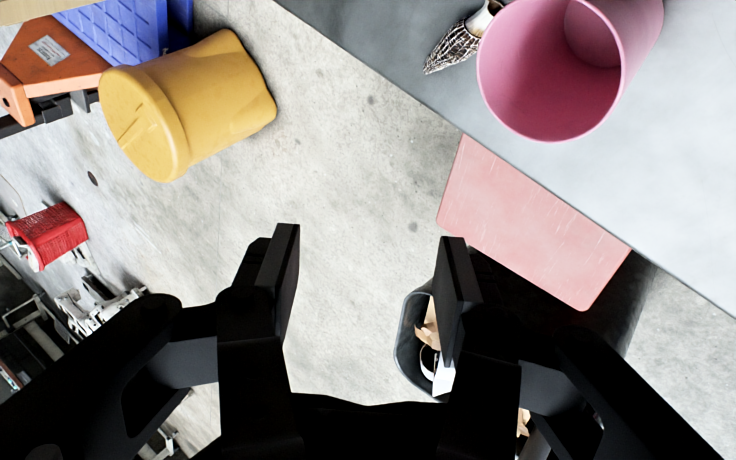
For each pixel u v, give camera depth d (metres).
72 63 1.993
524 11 0.277
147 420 0.112
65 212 3.659
